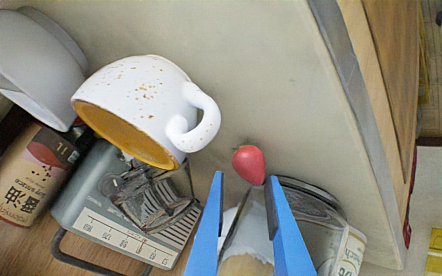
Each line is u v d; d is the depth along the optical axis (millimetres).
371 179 138
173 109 114
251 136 162
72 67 157
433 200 977
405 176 268
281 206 122
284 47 91
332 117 111
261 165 154
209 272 94
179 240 428
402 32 255
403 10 274
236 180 257
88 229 308
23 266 346
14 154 273
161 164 146
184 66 131
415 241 933
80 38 157
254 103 130
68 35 160
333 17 86
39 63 136
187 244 476
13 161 270
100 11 123
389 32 196
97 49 159
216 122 103
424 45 690
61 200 314
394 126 215
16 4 157
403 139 246
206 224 112
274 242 119
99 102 103
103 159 324
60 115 156
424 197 1009
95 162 326
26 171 272
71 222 292
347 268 202
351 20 130
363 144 119
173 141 104
